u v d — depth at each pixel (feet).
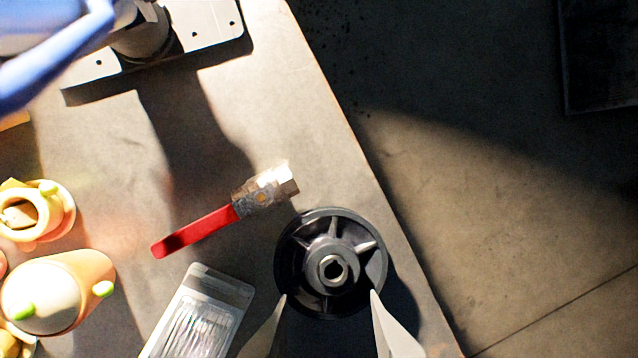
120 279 1.174
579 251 4.425
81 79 1.073
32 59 0.274
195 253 1.188
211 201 1.177
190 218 1.176
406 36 3.978
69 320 0.940
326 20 3.883
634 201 4.429
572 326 4.517
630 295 4.550
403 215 4.171
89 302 0.964
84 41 0.360
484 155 4.192
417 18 3.970
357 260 1.074
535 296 4.429
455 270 4.296
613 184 4.381
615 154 4.345
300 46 1.156
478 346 4.422
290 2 3.831
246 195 0.954
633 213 4.443
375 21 3.932
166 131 1.143
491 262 4.330
